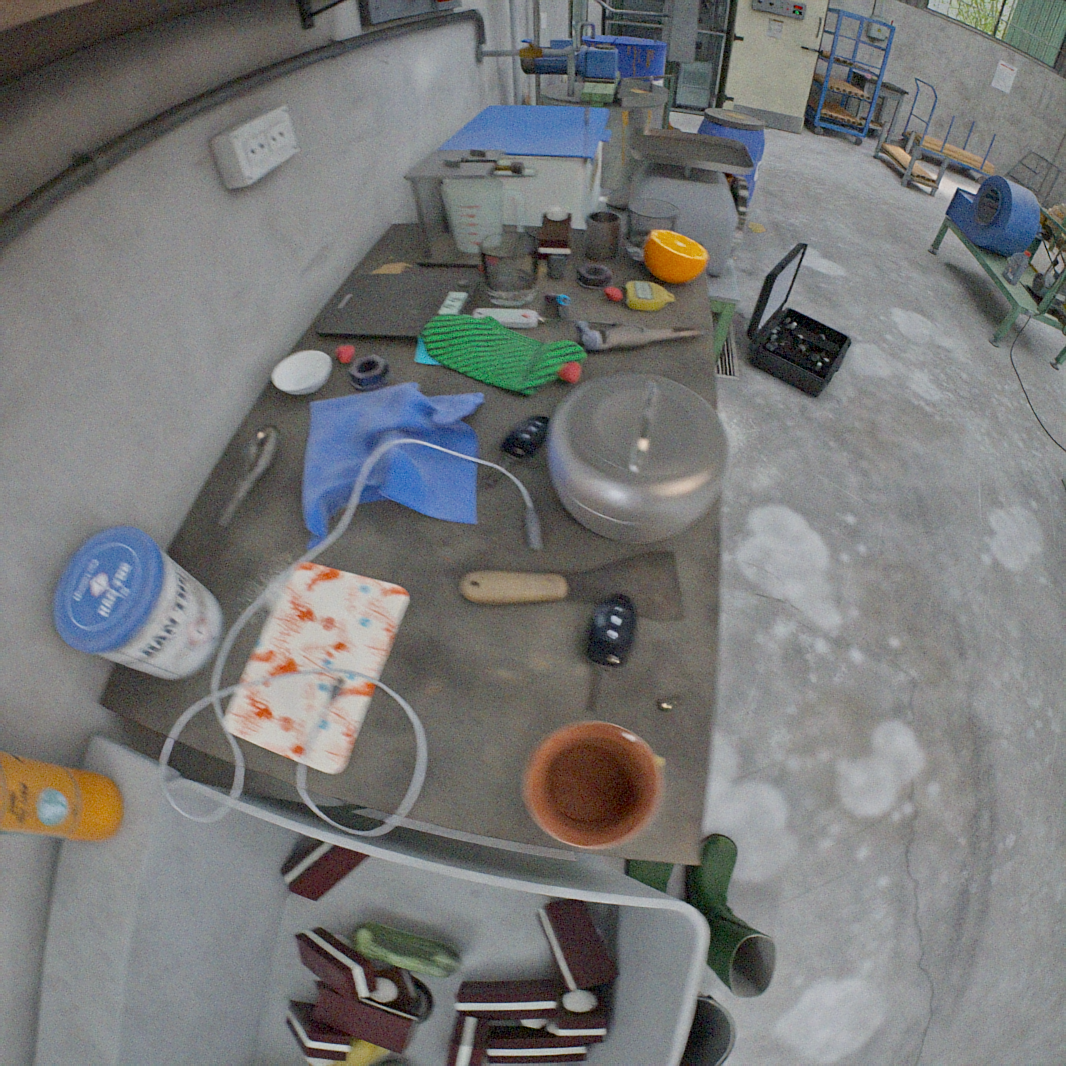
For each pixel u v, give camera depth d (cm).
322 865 53.0
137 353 42.0
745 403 175.5
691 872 96.5
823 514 149.5
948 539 142.9
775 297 172.8
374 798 37.8
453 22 85.1
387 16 58.8
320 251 69.8
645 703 41.8
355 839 36.1
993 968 68.9
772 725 116.6
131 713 40.9
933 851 93.2
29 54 12.2
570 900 52.7
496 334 66.2
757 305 165.1
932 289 228.9
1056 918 71.2
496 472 54.4
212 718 41.1
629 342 64.1
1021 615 126.2
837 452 163.0
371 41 57.7
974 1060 52.5
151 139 33.6
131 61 26.1
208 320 51.1
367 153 73.6
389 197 86.0
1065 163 330.4
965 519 146.8
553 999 44.5
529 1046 40.8
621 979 42.4
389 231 87.9
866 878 92.6
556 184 85.3
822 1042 68.9
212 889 40.7
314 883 52.7
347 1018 40.0
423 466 55.2
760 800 106.7
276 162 49.3
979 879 85.8
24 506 32.0
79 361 35.2
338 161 66.5
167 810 36.3
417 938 50.1
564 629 45.7
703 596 47.0
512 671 43.7
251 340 59.8
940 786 102.5
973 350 199.3
